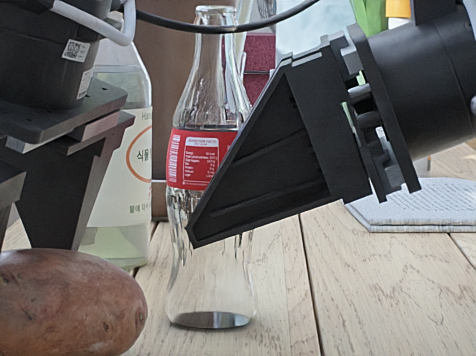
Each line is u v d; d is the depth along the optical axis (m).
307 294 0.830
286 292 0.834
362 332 0.737
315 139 0.601
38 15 0.584
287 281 0.866
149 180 0.902
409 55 0.602
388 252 0.969
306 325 0.751
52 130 0.587
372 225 1.052
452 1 0.610
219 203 0.631
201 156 0.720
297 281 0.867
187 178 0.724
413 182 0.586
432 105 0.600
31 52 0.590
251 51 3.511
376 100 0.580
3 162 0.587
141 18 0.693
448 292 0.839
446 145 0.618
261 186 0.628
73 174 0.677
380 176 0.607
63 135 0.627
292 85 0.597
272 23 0.744
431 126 0.605
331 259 0.941
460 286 0.857
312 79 0.597
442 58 0.598
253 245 0.989
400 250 0.977
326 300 0.814
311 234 1.038
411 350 0.699
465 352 0.696
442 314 0.780
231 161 0.616
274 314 0.776
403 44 0.607
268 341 0.715
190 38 1.068
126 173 0.880
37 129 0.576
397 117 0.602
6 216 0.592
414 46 0.604
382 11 1.513
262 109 0.622
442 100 0.599
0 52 0.591
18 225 1.056
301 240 1.015
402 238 1.026
